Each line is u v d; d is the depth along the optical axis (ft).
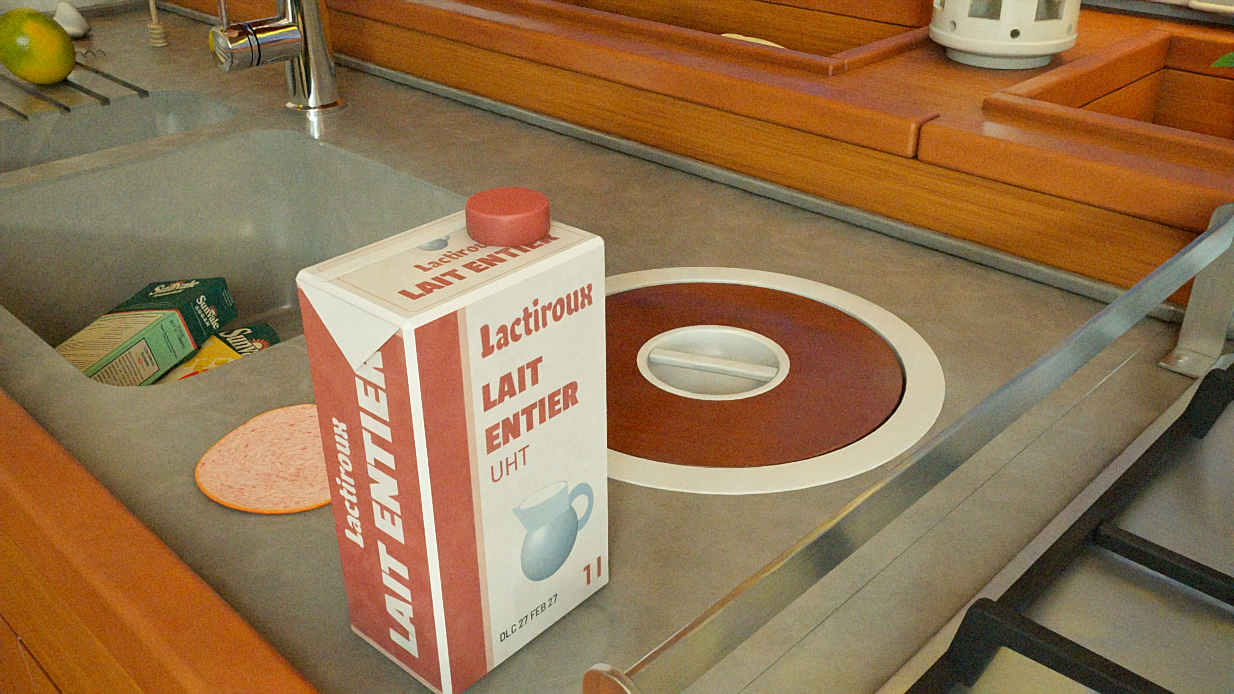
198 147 3.412
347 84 3.993
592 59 3.279
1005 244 2.562
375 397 1.235
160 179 3.355
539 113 3.536
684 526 1.722
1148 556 1.573
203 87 3.962
